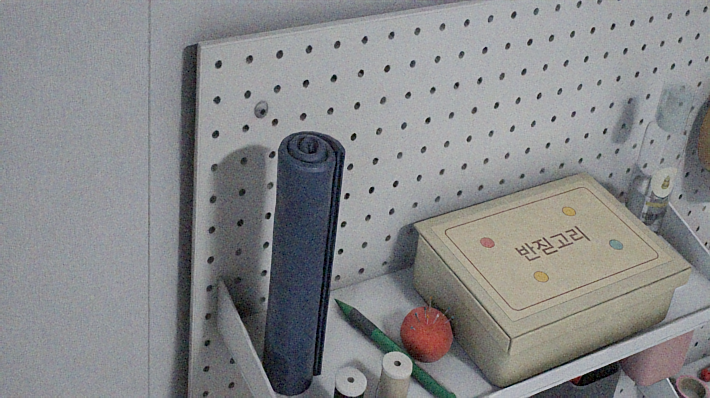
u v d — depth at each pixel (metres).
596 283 0.856
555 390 1.087
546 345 0.829
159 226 0.790
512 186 0.960
